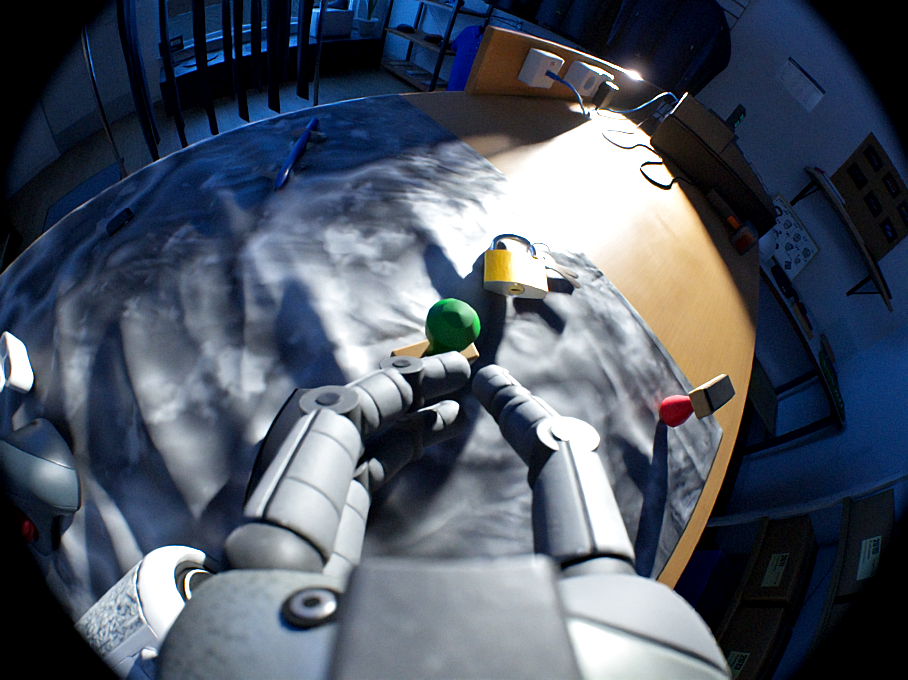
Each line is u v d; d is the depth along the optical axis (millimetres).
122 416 124
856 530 313
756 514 826
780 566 526
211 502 125
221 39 1615
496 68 423
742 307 408
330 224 239
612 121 649
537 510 69
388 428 111
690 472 225
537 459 89
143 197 196
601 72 523
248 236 211
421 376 111
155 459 119
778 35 572
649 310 305
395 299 223
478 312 237
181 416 141
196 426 143
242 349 174
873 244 682
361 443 87
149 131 758
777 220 1166
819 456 895
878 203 560
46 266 126
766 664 267
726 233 556
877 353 772
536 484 78
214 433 146
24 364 83
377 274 229
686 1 707
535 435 93
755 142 1101
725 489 1358
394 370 106
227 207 213
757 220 543
